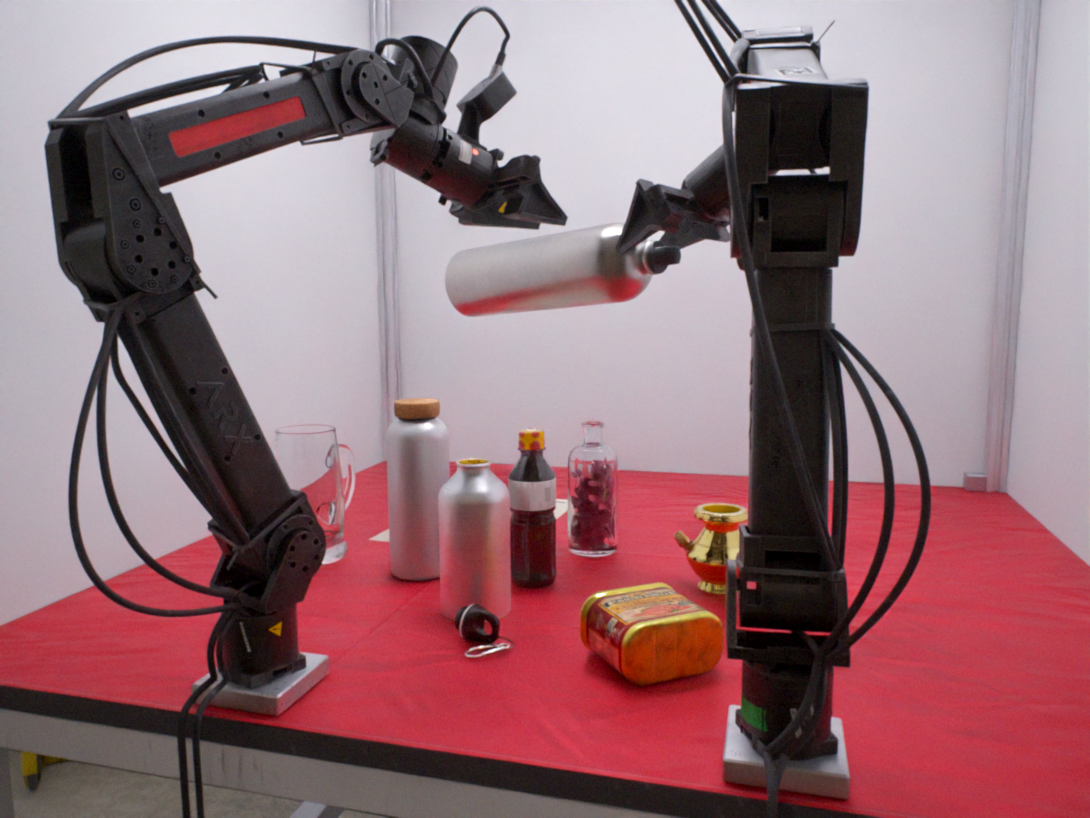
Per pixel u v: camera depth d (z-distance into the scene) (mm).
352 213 1553
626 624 722
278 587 682
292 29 1347
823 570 577
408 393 1705
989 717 666
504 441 1662
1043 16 1279
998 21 1339
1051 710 676
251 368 1269
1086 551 1036
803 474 533
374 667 764
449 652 795
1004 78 1347
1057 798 559
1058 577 987
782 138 595
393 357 1671
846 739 635
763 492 590
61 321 930
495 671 754
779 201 584
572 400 1613
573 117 1542
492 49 1566
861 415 1473
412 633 840
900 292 1430
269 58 1289
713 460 1554
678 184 1507
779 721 574
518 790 611
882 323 1444
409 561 986
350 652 796
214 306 1181
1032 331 1284
